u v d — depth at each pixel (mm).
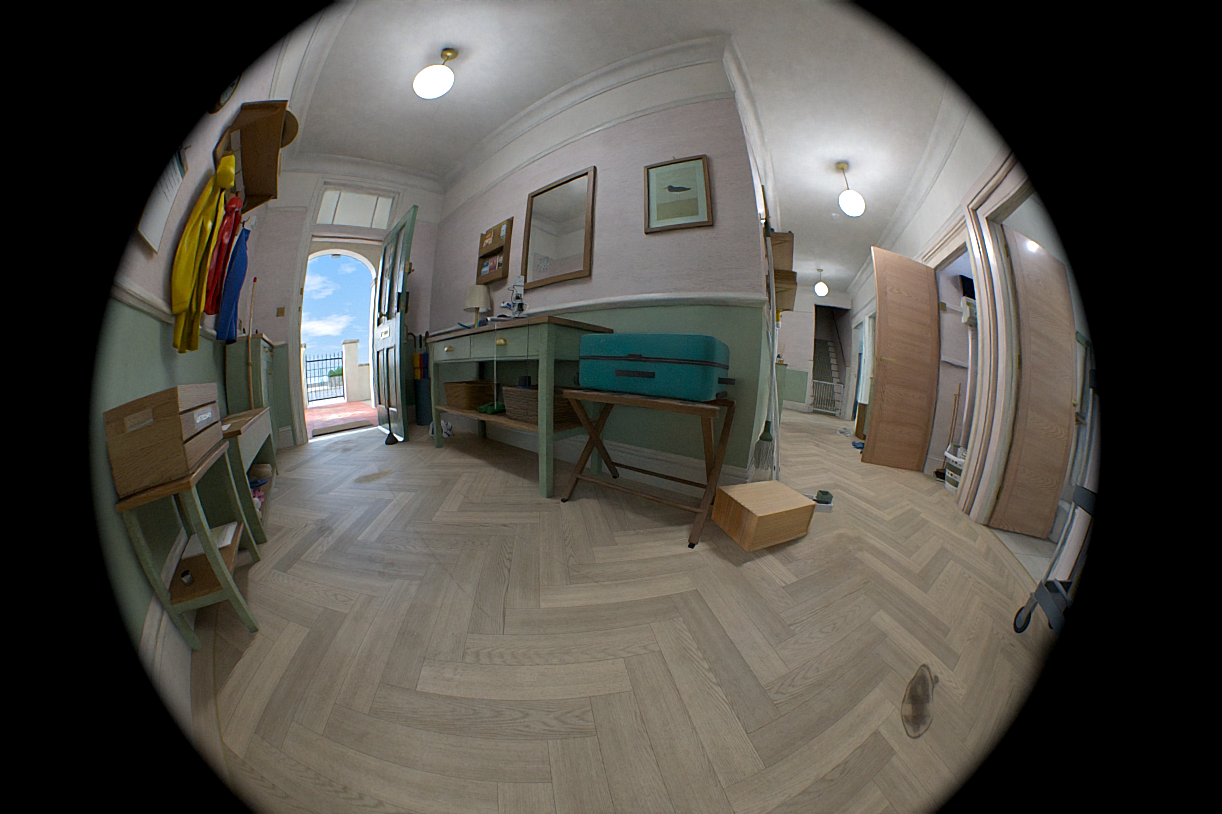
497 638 552
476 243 2062
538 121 1402
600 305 1477
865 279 3155
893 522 930
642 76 876
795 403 5651
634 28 466
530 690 428
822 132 929
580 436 1735
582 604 691
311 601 470
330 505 980
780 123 1057
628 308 1404
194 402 214
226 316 576
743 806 150
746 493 1044
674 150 1015
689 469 1358
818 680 364
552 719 367
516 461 1781
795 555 846
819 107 680
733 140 828
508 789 211
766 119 1077
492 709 370
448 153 1722
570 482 1310
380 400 2368
